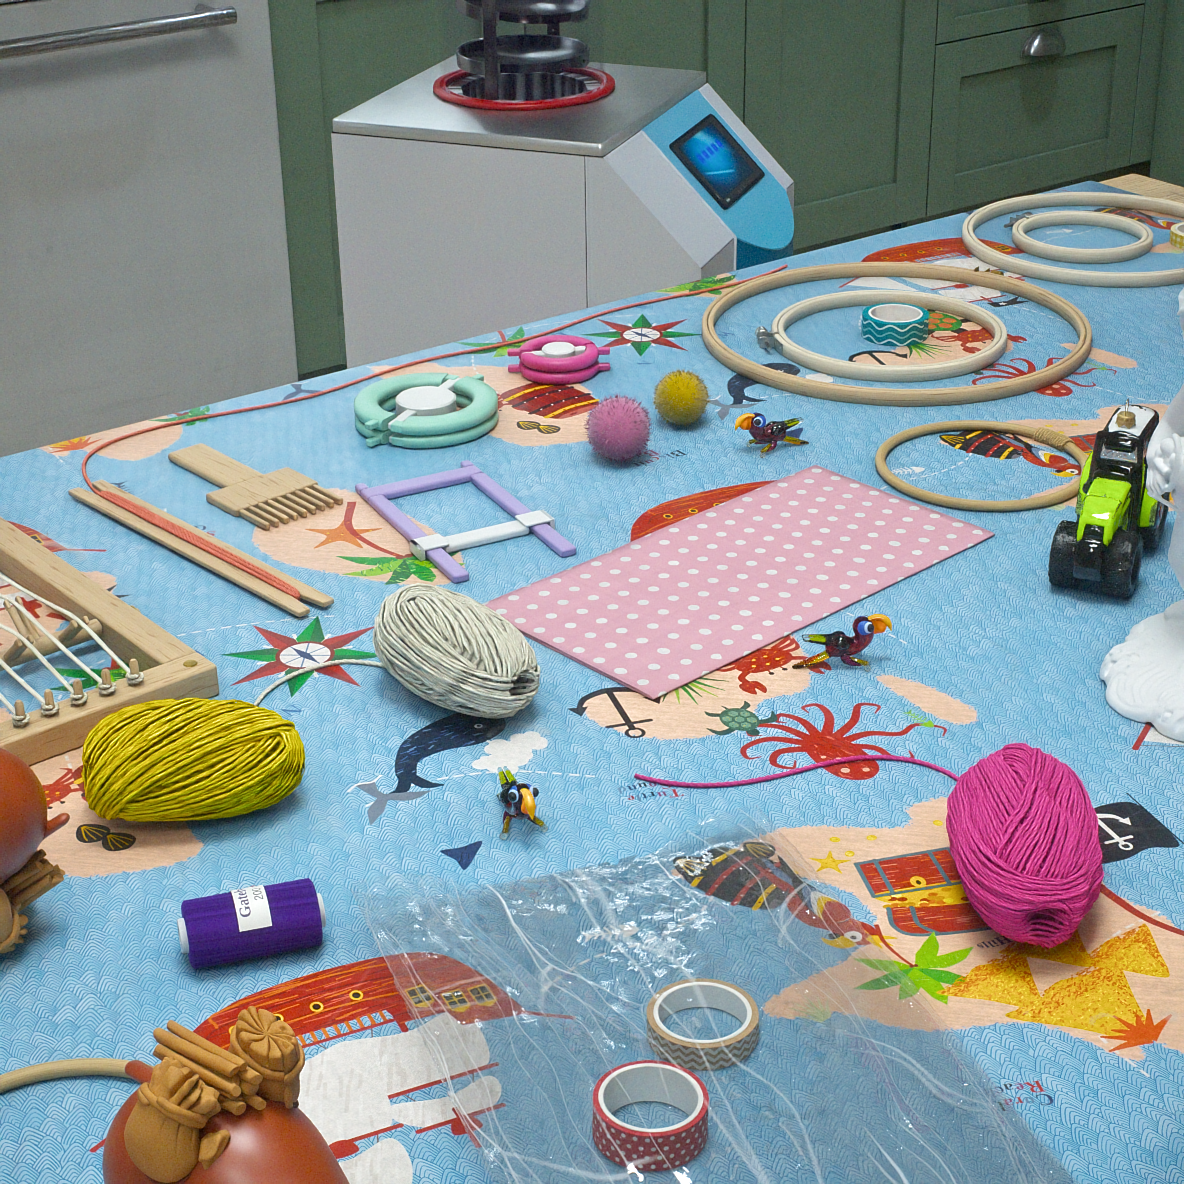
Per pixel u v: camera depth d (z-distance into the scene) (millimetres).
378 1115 740
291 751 899
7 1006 797
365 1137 731
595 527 1160
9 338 2749
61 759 953
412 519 1172
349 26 2899
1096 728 964
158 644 1014
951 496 1189
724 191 2343
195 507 1190
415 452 1254
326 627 1061
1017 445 1251
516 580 1104
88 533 1162
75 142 2707
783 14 3331
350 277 2377
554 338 1375
